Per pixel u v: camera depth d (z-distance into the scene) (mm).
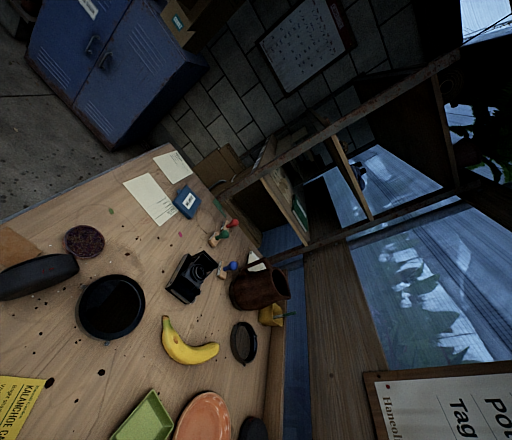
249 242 934
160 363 405
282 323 739
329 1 1166
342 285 799
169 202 620
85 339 325
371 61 1297
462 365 431
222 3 998
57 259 270
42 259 256
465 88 997
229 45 1389
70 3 1029
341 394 535
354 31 1229
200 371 470
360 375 542
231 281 711
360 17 1188
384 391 479
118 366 346
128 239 463
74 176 1245
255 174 838
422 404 424
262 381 624
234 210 1176
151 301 447
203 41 1198
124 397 333
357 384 530
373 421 457
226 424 441
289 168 1470
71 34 1112
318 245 985
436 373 448
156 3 1092
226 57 1433
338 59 1317
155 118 1589
